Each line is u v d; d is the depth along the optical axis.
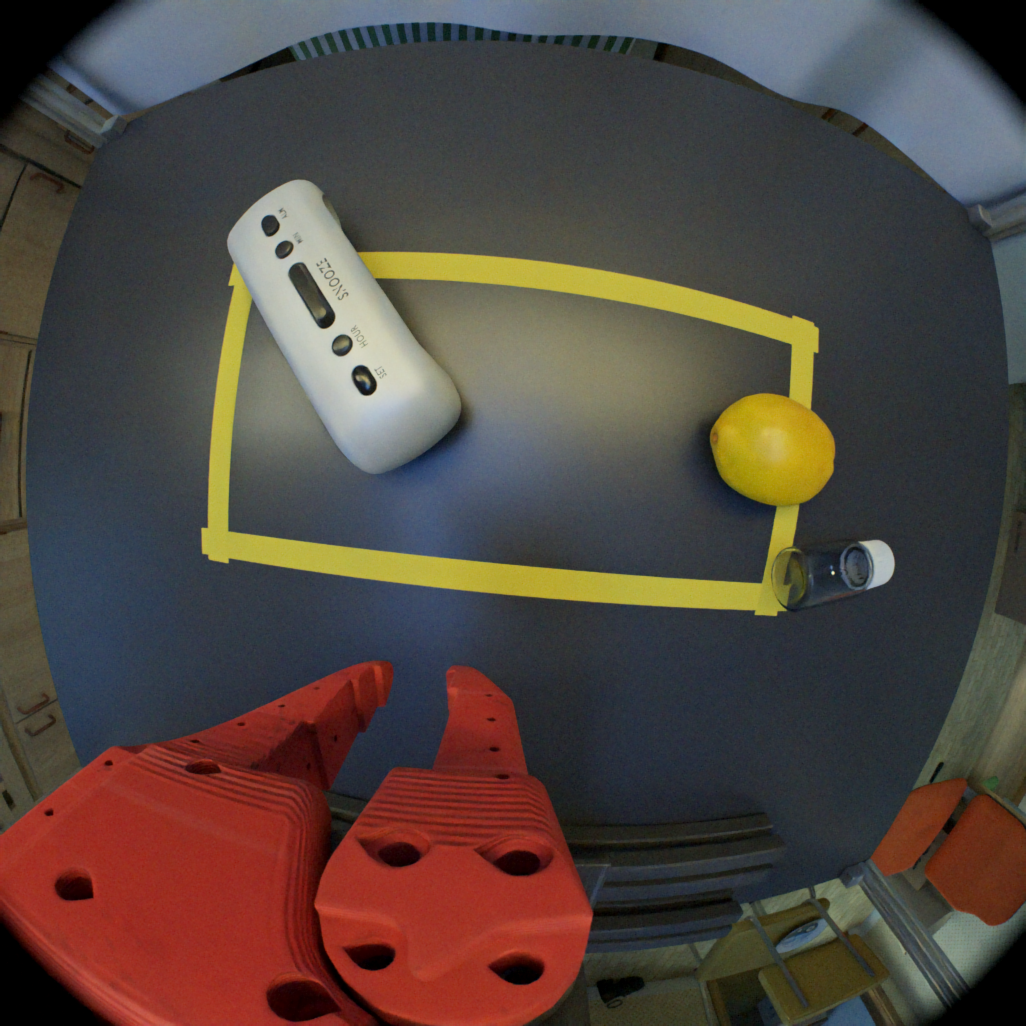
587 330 0.207
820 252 0.197
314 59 0.177
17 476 0.537
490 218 0.199
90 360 0.207
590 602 0.225
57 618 0.234
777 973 0.591
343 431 0.163
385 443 0.167
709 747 0.238
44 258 0.456
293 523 0.221
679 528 0.220
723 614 0.226
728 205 0.195
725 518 0.219
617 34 0.174
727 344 0.207
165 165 0.187
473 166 0.194
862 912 1.403
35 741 0.526
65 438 0.214
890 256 0.195
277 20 0.142
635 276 0.203
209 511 0.220
